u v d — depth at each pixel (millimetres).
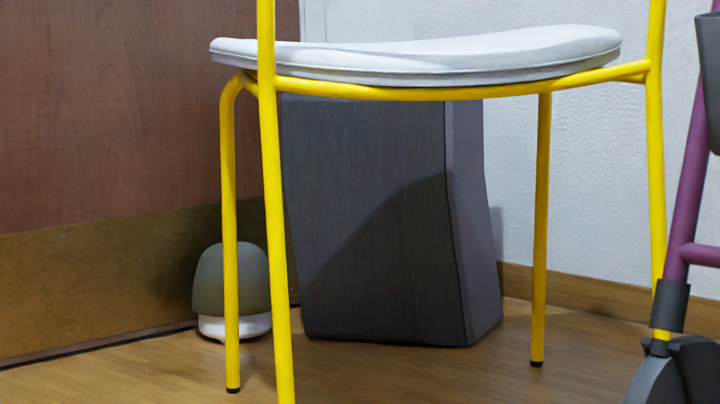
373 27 2650
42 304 2238
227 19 2409
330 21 2585
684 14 2264
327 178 2280
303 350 2279
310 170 2288
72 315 2274
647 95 1711
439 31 2663
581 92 2433
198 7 2370
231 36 2417
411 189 2242
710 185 2265
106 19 2264
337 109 2258
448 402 1991
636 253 2387
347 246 2286
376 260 2274
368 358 2223
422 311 2263
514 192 2572
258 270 2321
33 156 2206
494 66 1657
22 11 2172
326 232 2295
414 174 2238
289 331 1626
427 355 2230
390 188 2248
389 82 1634
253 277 2313
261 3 1582
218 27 2399
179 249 2389
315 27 2549
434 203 2241
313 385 2088
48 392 2093
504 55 1673
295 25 2500
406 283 2263
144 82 2318
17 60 2174
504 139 2575
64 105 2231
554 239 2515
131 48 2297
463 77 1651
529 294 2563
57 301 2254
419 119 2225
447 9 2642
